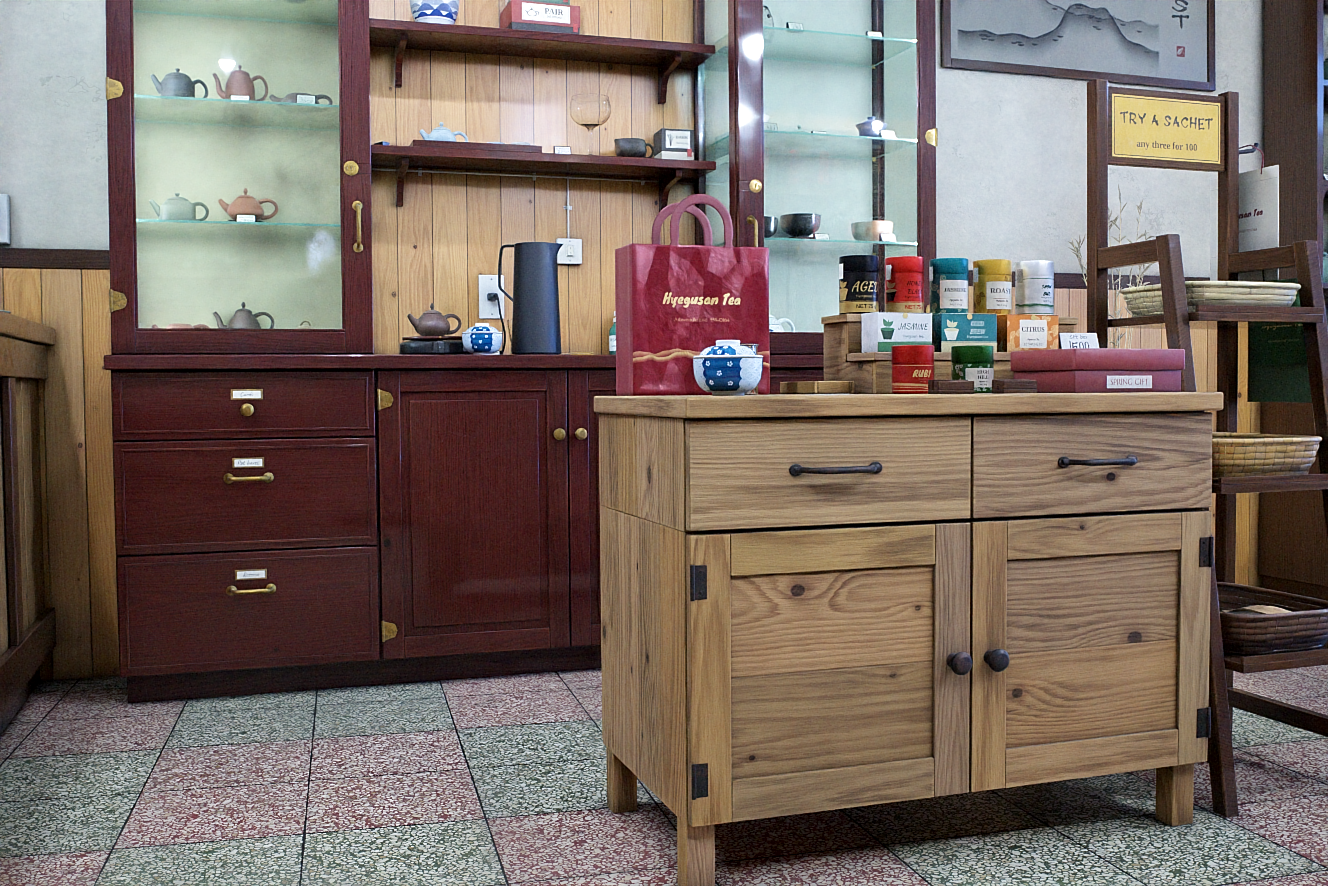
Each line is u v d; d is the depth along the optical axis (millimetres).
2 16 3143
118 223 2908
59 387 3210
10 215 3168
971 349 2065
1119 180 4201
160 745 2629
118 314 2916
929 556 1894
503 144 3350
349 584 3082
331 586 3069
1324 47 4432
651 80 3651
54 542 3220
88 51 3210
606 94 3611
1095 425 1978
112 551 3265
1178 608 2048
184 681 3027
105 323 3239
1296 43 4208
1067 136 4131
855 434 1848
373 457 3089
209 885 1876
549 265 3277
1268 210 2499
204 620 2980
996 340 2228
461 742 2650
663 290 2123
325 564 3062
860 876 1901
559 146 3425
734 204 3409
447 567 3155
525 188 3549
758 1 3380
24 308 3178
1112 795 2262
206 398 2962
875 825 2124
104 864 1958
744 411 1776
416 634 3143
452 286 3496
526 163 3401
